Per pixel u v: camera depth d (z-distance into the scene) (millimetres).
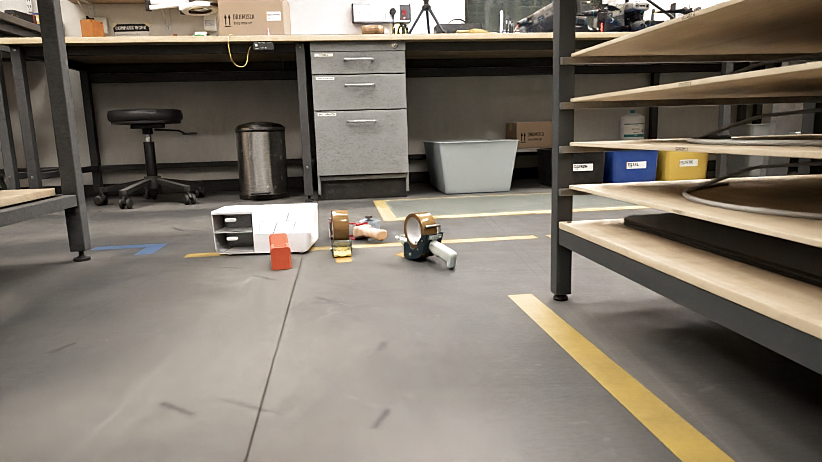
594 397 684
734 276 632
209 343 902
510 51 3181
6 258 1618
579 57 981
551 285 1080
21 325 1019
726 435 592
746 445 573
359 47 2667
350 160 2746
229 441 610
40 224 2270
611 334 888
